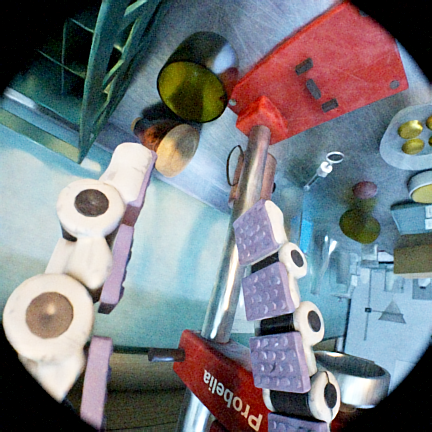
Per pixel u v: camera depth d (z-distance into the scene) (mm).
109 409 249
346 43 142
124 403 278
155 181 441
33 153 287
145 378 346
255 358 60
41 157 296
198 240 496
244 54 196
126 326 358
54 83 222
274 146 333
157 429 240
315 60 169
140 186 50
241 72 219
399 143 234
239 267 176
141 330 375
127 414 253
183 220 476
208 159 425
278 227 77
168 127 284
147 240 413
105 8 63
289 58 176
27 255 268
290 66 184
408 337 817
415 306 857
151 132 288
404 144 228
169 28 181
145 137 295
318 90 194
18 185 269
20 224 266
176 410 304
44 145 215
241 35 176
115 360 318
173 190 468
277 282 63
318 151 311
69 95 237
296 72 178
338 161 302
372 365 83
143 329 378
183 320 439
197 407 131
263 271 70
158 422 257
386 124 218
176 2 153
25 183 276
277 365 52
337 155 305
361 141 260
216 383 114
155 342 389
